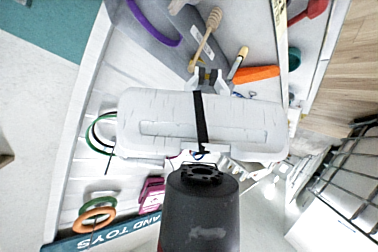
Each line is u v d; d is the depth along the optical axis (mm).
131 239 749
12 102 221
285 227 2012
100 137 344
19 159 262
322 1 207
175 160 623
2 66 194
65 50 241
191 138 92
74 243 388
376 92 679
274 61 169
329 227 1436
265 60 177
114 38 267
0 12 168
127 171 460
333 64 683
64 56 244
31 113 247
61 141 262
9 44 189
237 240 65
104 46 247
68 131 263
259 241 1478
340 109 1039
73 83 275
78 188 362
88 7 234
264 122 98
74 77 271
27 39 200
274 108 102
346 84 759
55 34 221
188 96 96
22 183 283
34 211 327
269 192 3625
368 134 832
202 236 55
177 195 66
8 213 285
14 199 283
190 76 376
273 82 222
